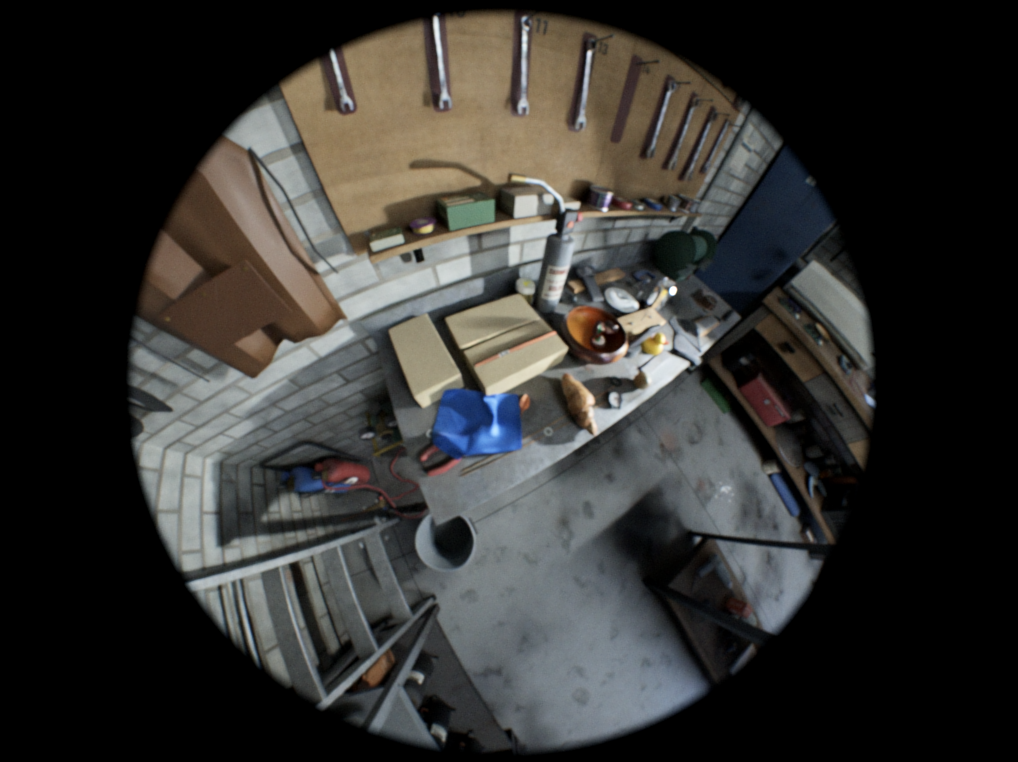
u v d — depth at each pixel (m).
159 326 0.181
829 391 0.656
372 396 0.786
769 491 1.090
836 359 0.643
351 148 0.215
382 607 0.822
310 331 0.371
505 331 0.527
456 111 0.232
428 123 0.233
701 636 0.601
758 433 1.334
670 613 0.793
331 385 0.621
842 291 0.580
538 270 0.644
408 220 0.360
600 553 1.001
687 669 0.604
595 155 0.383
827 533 0.698
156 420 0.285
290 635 0.308
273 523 0.655
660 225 0.734
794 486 1.021
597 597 0.881
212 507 0.434
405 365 0.468
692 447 1.296
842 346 0.668
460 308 0.627
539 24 0.142
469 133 0.270
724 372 1.372
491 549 1.019
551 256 0.474
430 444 0.448
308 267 0.303
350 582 0.568
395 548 0.989
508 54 0.176
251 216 0.181
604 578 0.931
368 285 0.444
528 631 0.802
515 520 1.098
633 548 1.004
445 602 0.867
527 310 0.560
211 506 0.432
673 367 0.567
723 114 0.297
